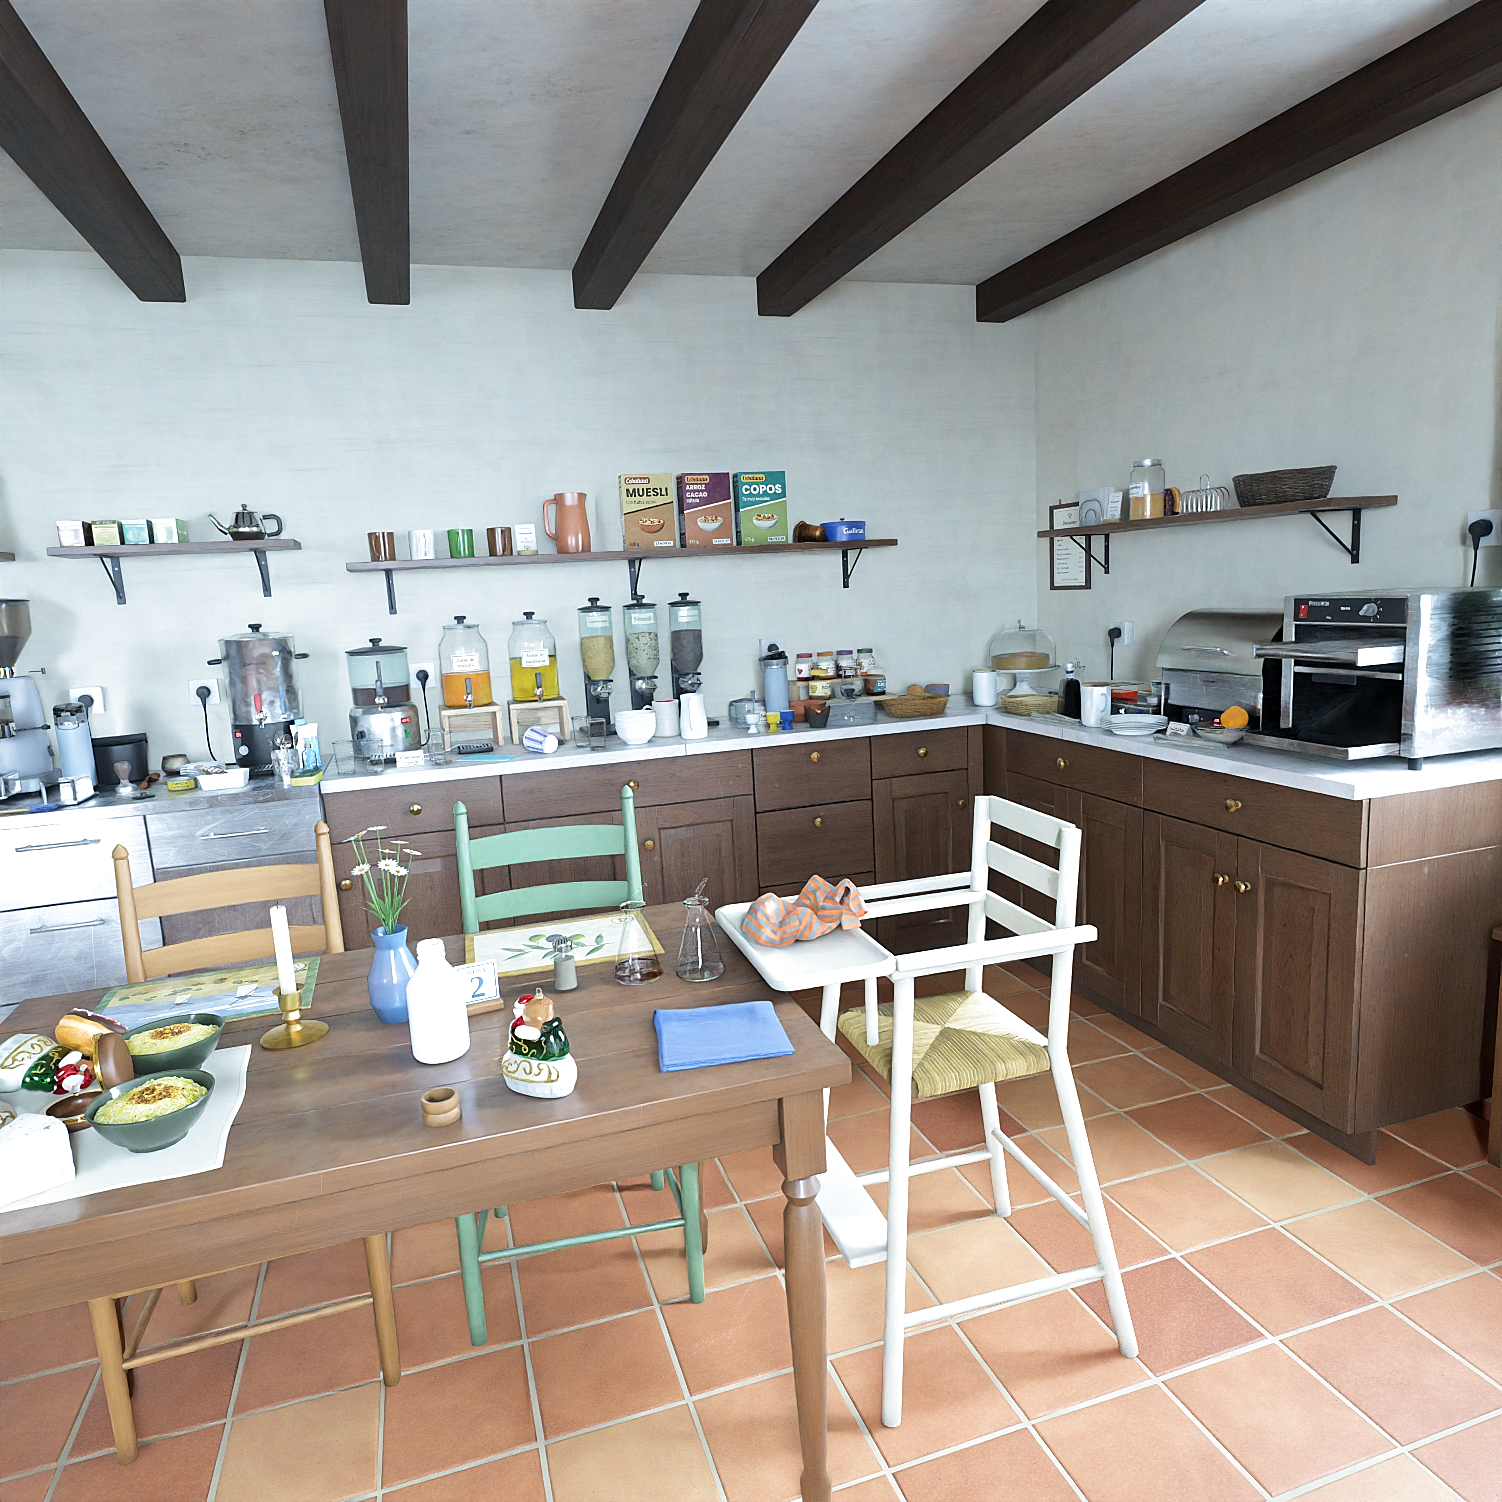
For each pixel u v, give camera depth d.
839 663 3.898
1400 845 2.229
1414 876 2.255
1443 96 2.211
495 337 3.453
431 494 3.460
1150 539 3.550
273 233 3.005
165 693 3.299
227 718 3.364
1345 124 2.399
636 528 3.566
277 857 2.888
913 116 2.472
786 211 3.060
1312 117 2.481
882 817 3.515
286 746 2.941
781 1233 2.220
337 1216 1.239
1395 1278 1.979
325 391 3.320
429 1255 2.212
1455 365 2.479
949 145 2.383
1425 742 2.246
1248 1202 2.238
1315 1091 2.384
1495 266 2.366
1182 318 3.305
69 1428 1.792
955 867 3.633
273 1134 1.264
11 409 3.064
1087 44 1.911
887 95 2.356
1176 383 3.359
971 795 3.612
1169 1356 1.816
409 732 3.283
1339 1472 1.572
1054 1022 1.759
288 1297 2.101
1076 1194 2.299
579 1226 2.284
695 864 3.331
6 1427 1.802
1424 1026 2.332
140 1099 1.242
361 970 1.816
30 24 1.891
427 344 3.393
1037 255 3.567
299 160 2.526
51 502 3.130
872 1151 2.517
